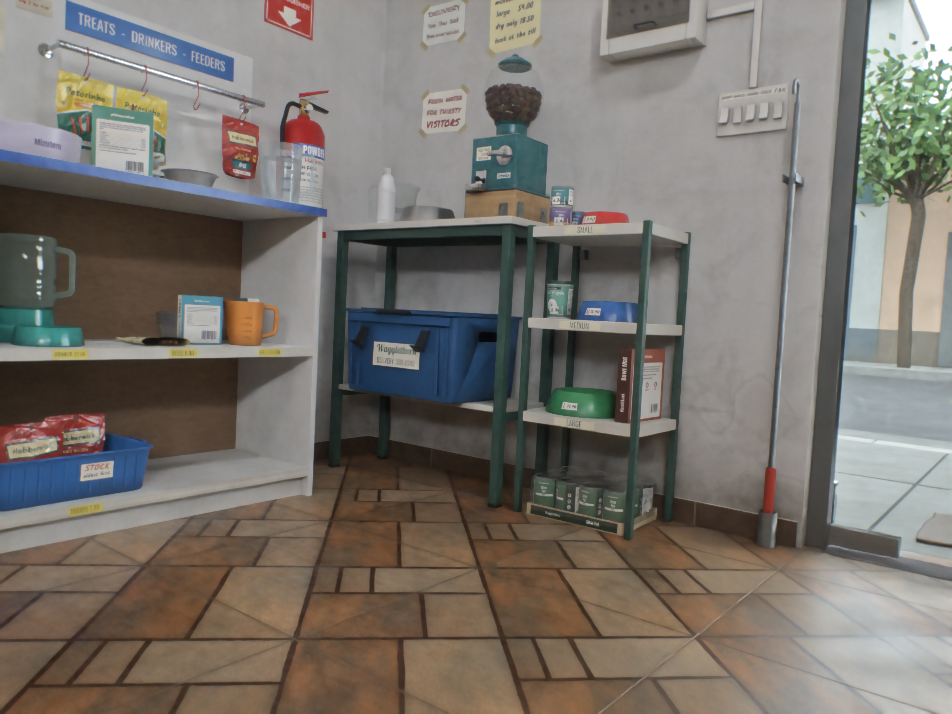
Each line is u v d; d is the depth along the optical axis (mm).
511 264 2160
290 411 2265
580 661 1236
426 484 2449
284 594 1458
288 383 2269
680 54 2132
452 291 2671
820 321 1941
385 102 2869
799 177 1892
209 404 2358
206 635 1262
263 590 1472
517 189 2211
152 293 2184
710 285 2085
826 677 1224
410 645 1263
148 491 1844
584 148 2329
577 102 2343
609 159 2276
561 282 2119
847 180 1911
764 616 1471
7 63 1847
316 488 2319
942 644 1380
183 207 2127
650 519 2120
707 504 2090
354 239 2558
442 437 2708
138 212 2134
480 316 2267
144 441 1928
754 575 1712
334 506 2120
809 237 1922
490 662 1216
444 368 2205
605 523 1998
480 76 2581
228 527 1872
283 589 1483
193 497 1956
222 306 2073
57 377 1994
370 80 2819
